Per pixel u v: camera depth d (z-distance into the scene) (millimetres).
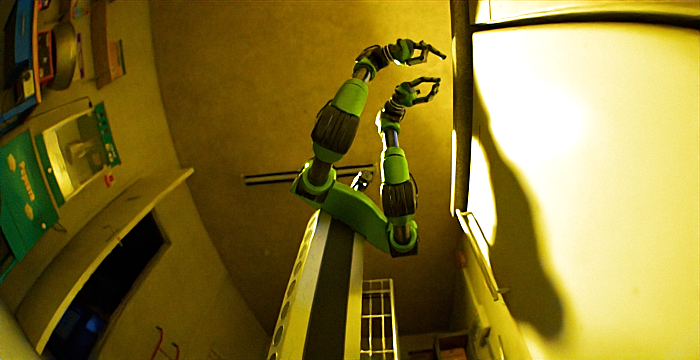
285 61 2263
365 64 795
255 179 2719
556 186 339
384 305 3788
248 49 2171
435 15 2163
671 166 143
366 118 2560
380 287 3595
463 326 3191
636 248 185
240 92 2346
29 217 432
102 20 1036
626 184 203
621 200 211
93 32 1051
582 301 267
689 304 106
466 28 625
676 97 127
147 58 1926
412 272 3491
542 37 317
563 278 317
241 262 3310
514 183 479
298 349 575
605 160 234
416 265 3436
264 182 2705
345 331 727
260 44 2165
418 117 2584
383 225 1190
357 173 2729
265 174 2672
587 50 232
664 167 151
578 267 284
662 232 152
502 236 550
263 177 2715
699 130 108
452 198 872
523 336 427
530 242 422
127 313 1397
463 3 595
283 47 2203
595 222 254
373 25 2182
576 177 290
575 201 295
